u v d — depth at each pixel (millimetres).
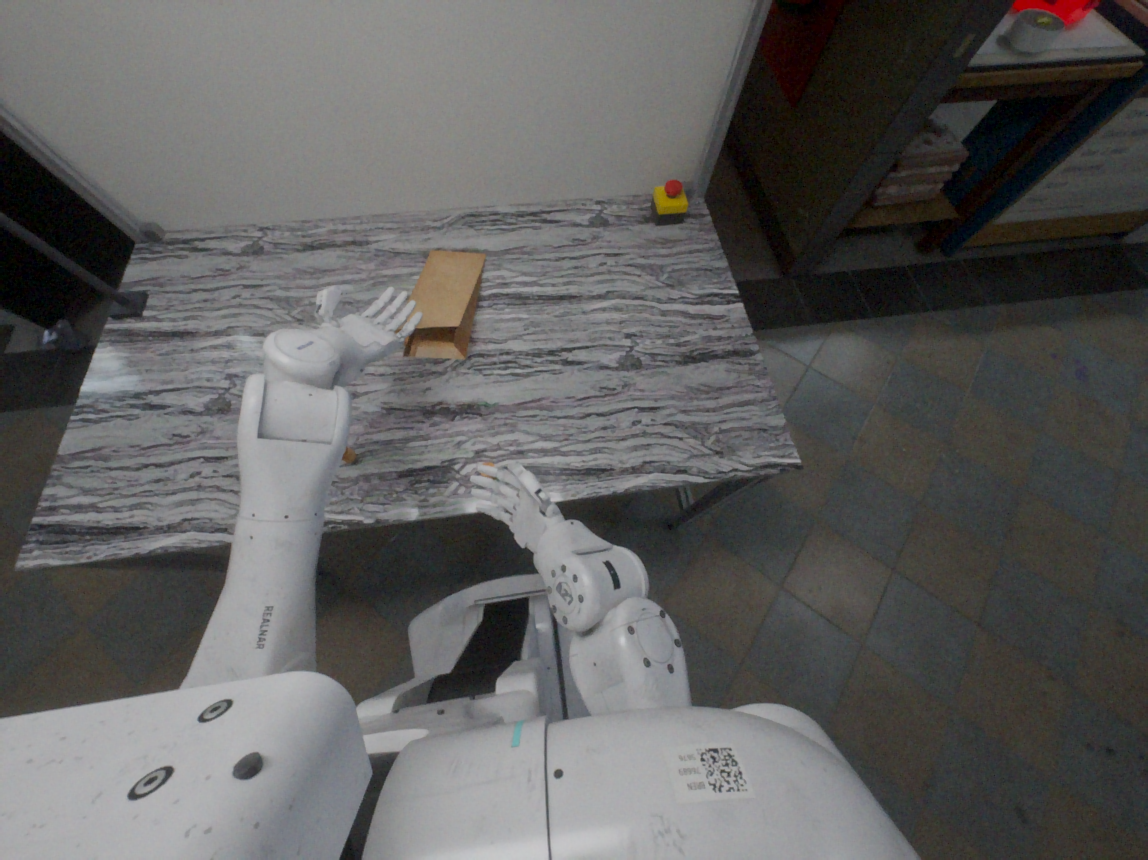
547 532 479
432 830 137
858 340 1845
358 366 549
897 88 1298
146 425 751
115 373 791
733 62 769
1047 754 1257
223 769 102
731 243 2061
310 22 649
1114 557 1493
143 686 1279
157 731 116
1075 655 1365
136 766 105
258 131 778
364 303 868
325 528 686
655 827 137
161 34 639
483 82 754
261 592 408
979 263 2042
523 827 136
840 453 1630
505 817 139
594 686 400
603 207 995
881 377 1772
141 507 693
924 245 2036
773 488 1568
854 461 1618
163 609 1364
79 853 86
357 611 1373
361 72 716
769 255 2035
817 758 167
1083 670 1348
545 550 462
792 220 1873
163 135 763
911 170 1734
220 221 932
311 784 112
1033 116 1651
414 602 1388
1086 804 1211
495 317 861
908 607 1413
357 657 1321
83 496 698
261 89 719
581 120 837
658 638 388
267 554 410
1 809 98
